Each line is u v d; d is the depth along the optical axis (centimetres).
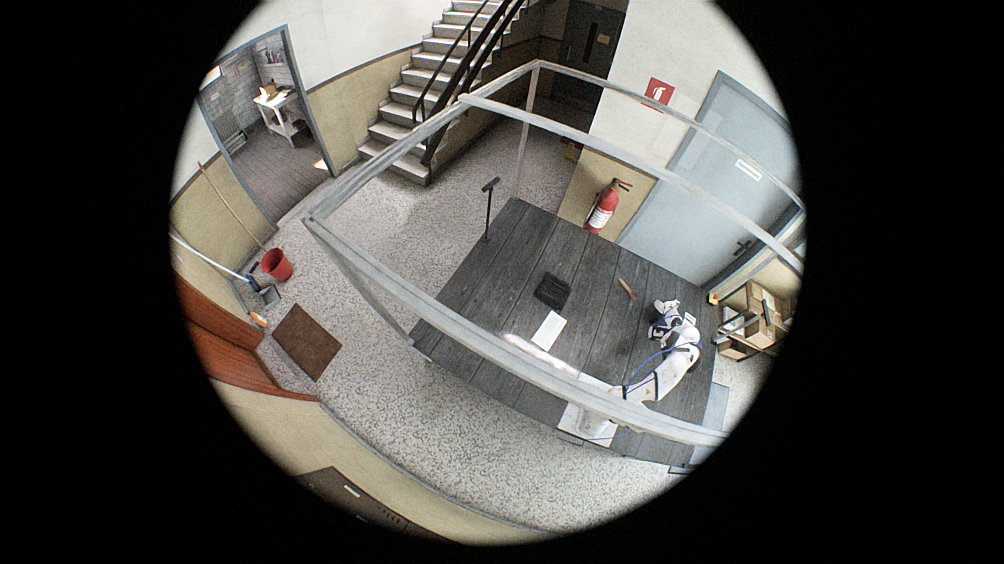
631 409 27.2
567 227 181.3
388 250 244.7
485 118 367.4
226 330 130.8
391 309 207.9
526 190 309.1
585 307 143.6
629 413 27.4
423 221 270.1
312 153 340.8
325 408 145.4
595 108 451.9
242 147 359.7
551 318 138.6
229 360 112.7
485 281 151.5
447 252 248.0
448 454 140.2
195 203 138.4
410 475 124.2
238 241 200.2
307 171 314.2
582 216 208.8
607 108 137.9
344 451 104.4
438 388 171.3
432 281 227.7
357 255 41.1
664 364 77.1
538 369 31.8
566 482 126.3
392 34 269.3
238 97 338.0
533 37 379.2
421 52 331.3
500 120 414.0
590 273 158.4
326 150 272.7
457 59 307.8
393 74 310.1
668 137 128.0
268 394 96.9
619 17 309.2
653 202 173.9
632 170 156.7
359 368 173.6
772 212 113.8
